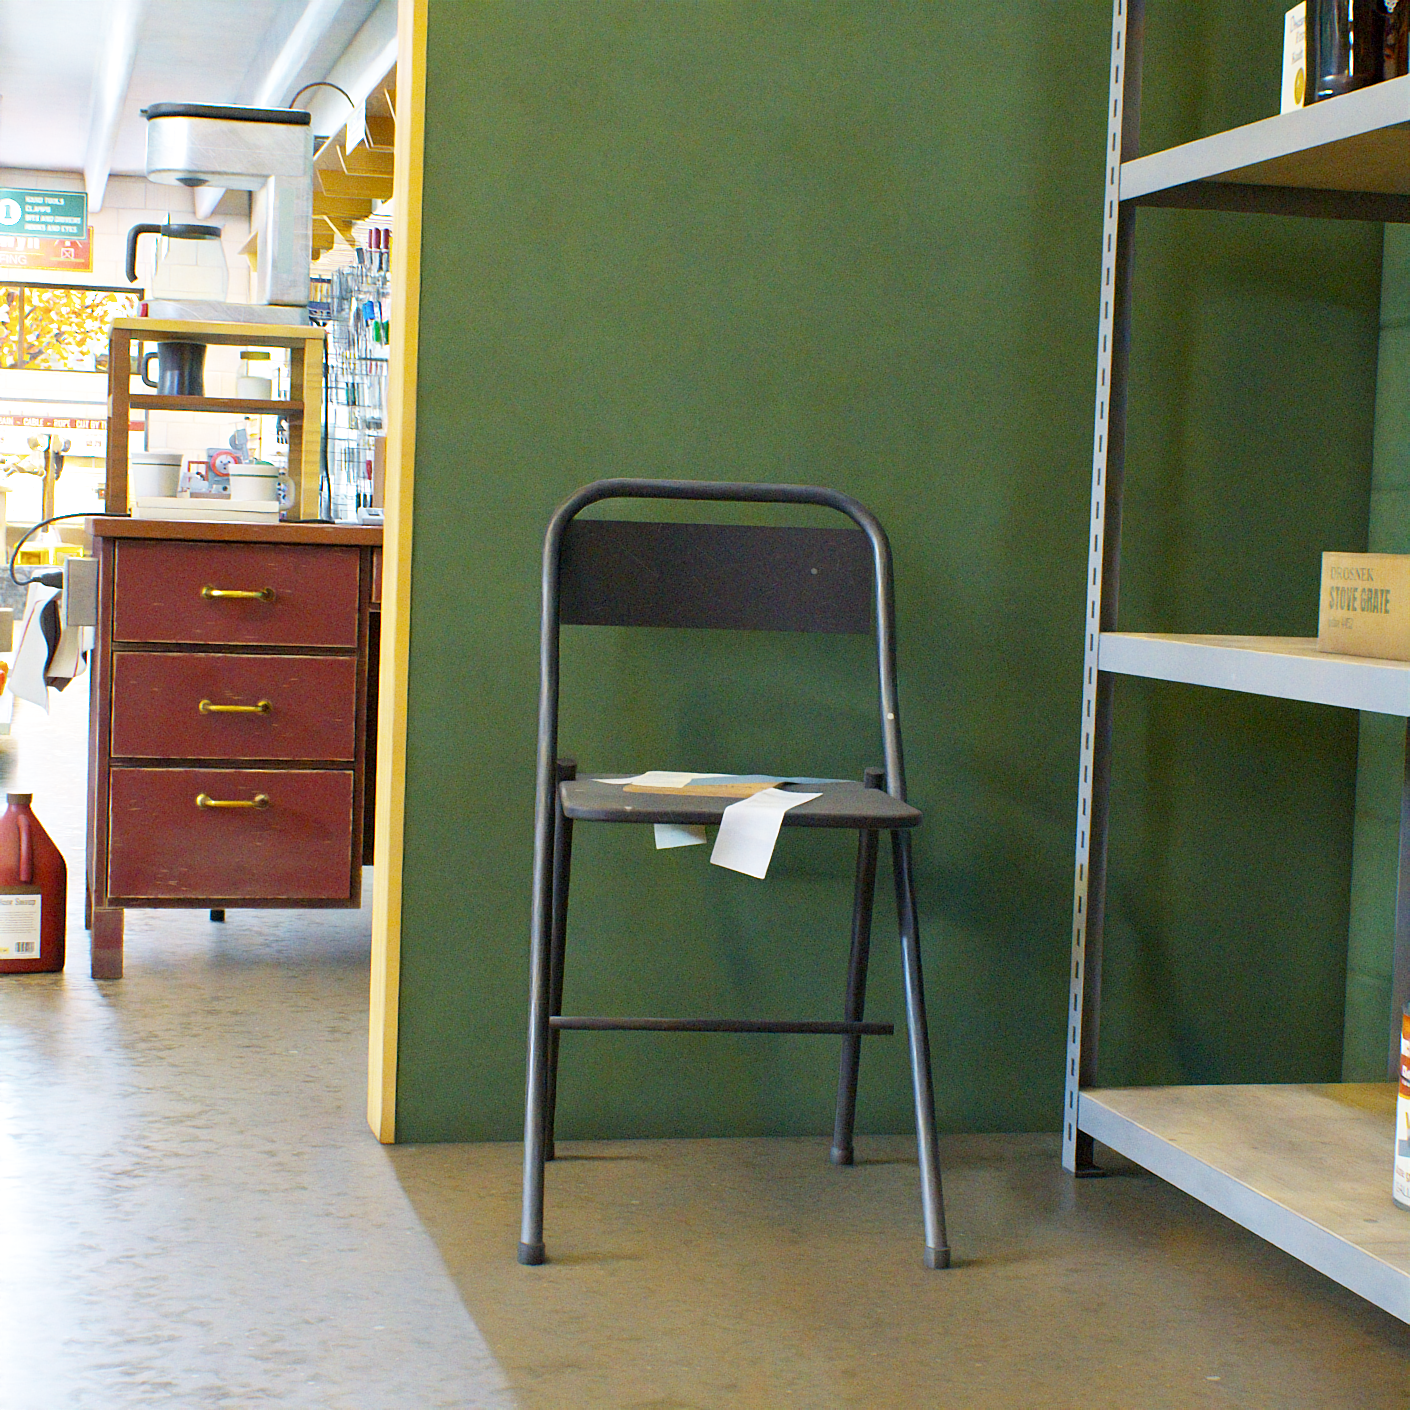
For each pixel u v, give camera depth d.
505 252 3.224
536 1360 2.438
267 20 14.440
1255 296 3.447
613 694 3.290
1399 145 2.869
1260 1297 2.729
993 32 3.344
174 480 4.687
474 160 3.208
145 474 4.667
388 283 12.818
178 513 4.291
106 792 4.318
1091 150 3.384
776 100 3.287
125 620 4.289
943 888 3.404
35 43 15.438
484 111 3.207
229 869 4.353
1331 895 3.528
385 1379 2.369
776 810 2.778
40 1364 2.377
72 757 8.161
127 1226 2.844
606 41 3.235
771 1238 2.889
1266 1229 2.723
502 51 3.207
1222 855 3.489
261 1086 3.564
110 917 4.334
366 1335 2.495
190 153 4.521
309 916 5.092
